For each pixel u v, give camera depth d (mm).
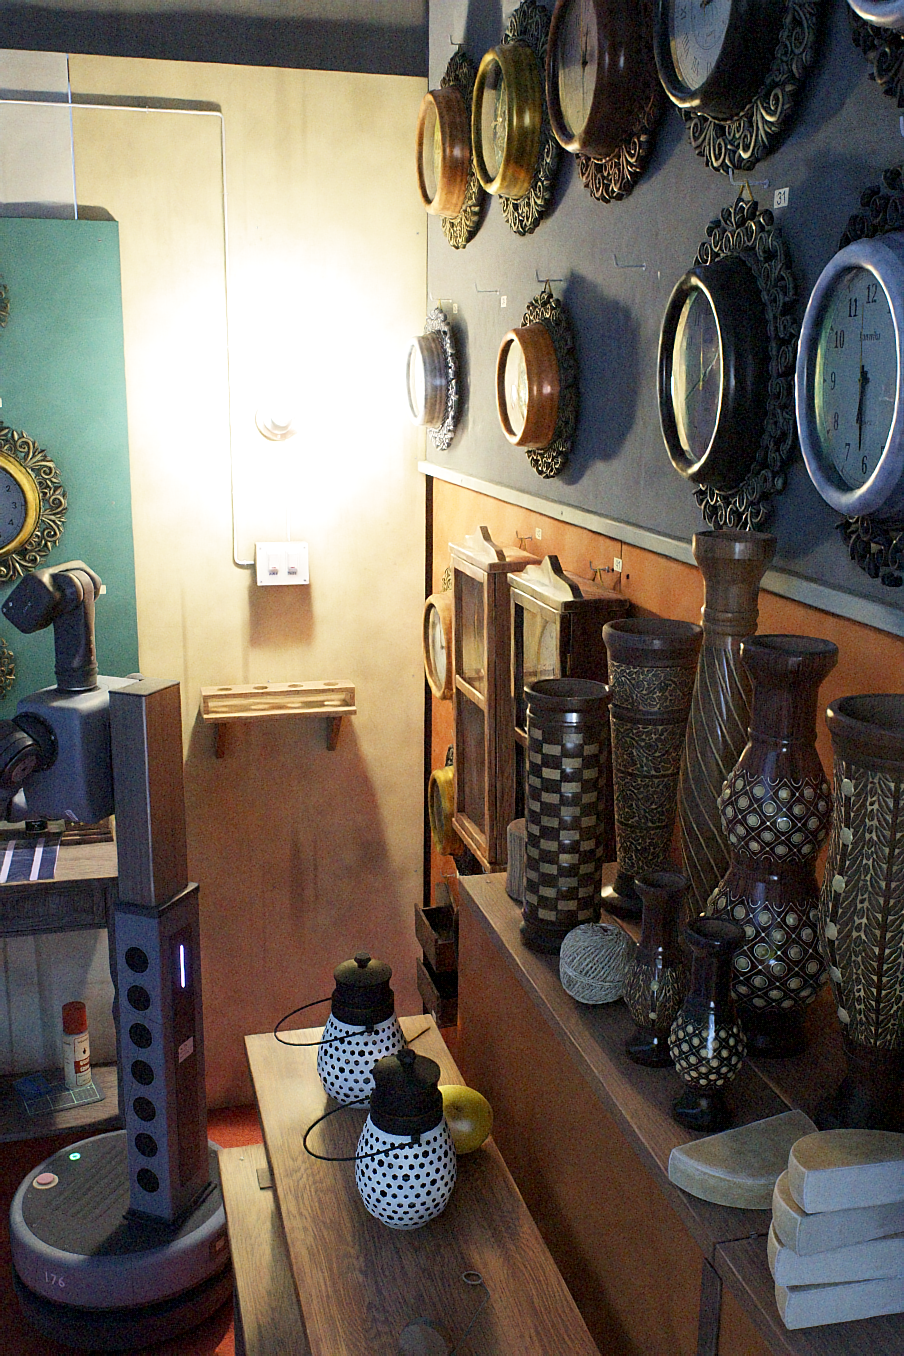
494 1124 1593
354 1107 1466
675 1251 1071
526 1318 1153
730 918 1241
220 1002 3164
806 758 1208
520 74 2009
